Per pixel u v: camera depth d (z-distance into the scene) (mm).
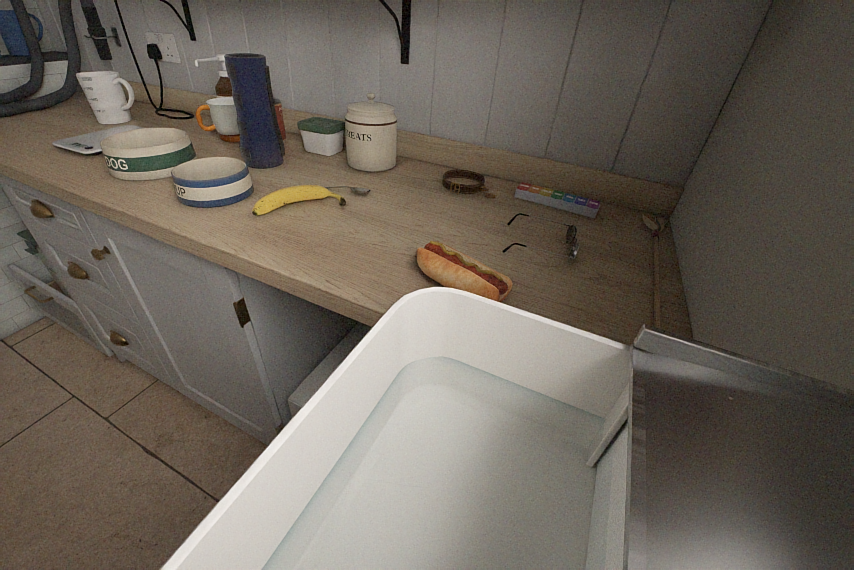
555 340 192
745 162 506
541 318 190
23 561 919
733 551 102
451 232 685
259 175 850
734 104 623
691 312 529
